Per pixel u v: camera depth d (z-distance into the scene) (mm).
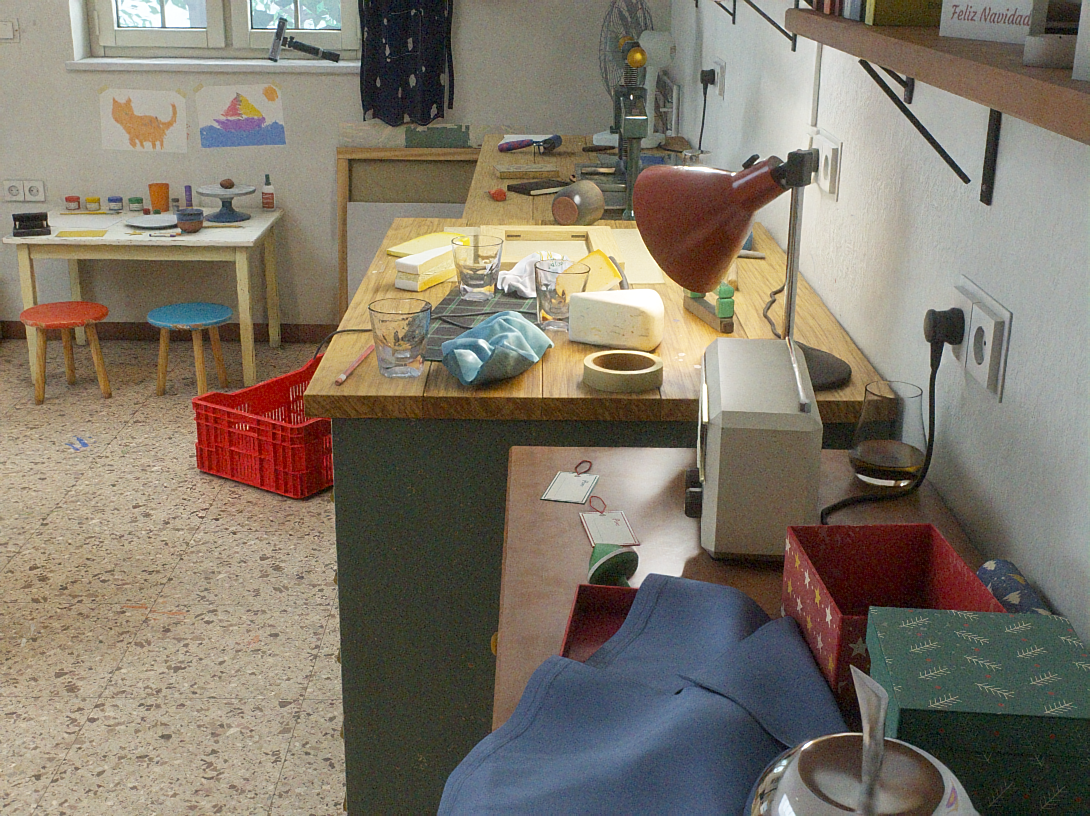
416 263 2127
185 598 3106
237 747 2541
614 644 1152
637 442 1691
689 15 4120
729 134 3231
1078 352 1139
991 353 1320
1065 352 1167
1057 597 1179
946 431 1502
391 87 4697
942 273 1523
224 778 2447
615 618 1200
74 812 2347
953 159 1487
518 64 4745
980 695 873
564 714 1026
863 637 1038
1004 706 861
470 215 2936
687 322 1989
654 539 1366
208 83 4761
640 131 2679
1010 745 860
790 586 1180
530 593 1250
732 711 961
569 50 4730
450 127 4784
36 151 4835
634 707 1016
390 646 1781
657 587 1195
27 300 4456
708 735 942
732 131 3182
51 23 4694
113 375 4657
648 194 1748
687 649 1132
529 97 4781
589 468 1542
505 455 1696
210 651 2878
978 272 1399
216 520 3520
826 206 2138
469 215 2935
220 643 2911
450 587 1754
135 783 2429
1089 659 919
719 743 938
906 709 858
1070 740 855
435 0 4625
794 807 746
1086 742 855
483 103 4787
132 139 4821
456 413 1665
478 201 3091
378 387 1685
